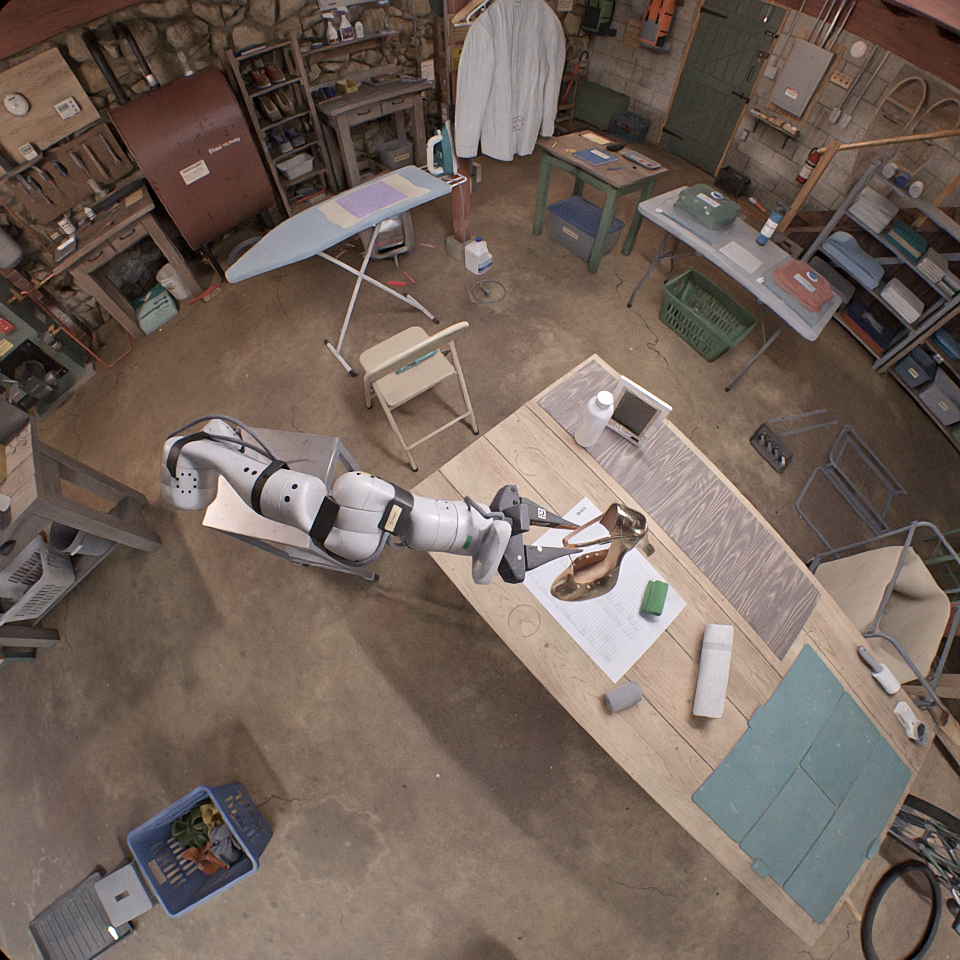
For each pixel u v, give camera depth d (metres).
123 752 1.333
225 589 1.709
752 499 1.979
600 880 1.261
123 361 2.249
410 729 1.526
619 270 2.625
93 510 1.331
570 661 0.920
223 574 1.736
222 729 1.451
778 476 2.039
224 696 1.513
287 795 1.364
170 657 1.553
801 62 1.955
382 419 2.086
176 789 1.304
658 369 2.281
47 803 1.150
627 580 0.999
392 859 1.284
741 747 0.822
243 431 1.169
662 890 1.228
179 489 0.463
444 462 2.002
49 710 1.347
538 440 1.144
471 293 2.463
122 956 0.907
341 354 2.250
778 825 0.727
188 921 1.043
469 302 2.430
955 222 1.536
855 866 0.653
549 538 1.037
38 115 1.135
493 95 1.300
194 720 1.450
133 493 1.753
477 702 1.584
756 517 1.074
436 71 2.629
